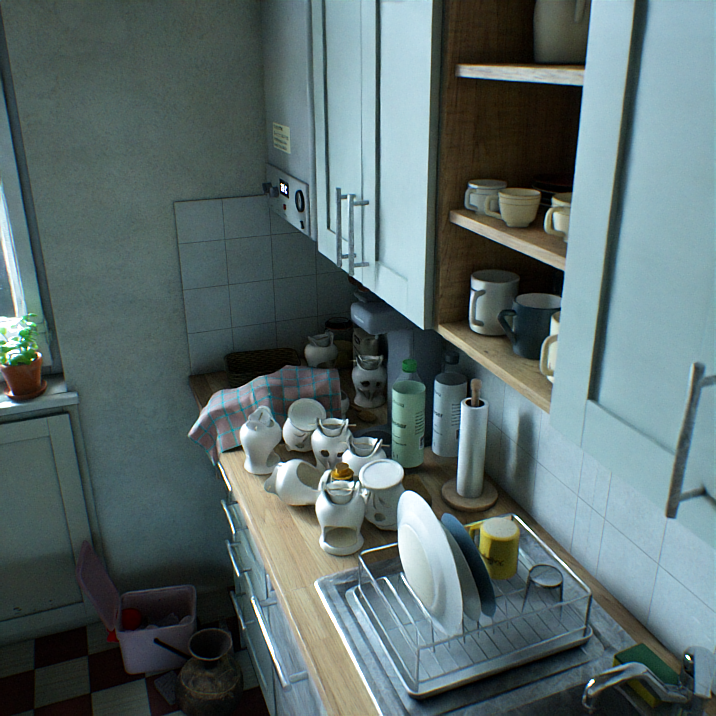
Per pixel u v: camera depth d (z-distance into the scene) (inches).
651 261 30.47
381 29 51.59
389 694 48.59
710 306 27.50
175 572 106.44
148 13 79.14
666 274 29.79
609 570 57.23
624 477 33.69
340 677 50.05
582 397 35.77
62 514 95.23
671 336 30.04
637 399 32.54
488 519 58.10
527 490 67.01
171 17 80.12
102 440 94.93
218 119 85.91
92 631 102.36
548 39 41.76
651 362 31.37
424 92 46.33
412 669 50.62
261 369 96.33
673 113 28.15
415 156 48.89
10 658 97.72
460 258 49.97
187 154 86.04
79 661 97.29
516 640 53.04
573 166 50.69
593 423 35.27
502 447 70.13
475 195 45.99
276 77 78.47
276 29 75.90
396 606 56.36
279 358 96.59
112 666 96.53
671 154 28.57
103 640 100.80
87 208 84.05
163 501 101.50
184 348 94.59
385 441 78.26
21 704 90.77
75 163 81.86
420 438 72.34
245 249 92.53
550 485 63.32
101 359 91.04
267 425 73.06
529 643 52.76
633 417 32.97
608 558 57.13
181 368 95.43
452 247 49.42
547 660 51.52
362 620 55.27
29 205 87.33
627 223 31.46
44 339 92.26
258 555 74.86
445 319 51.32
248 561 81.80
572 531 61.21
